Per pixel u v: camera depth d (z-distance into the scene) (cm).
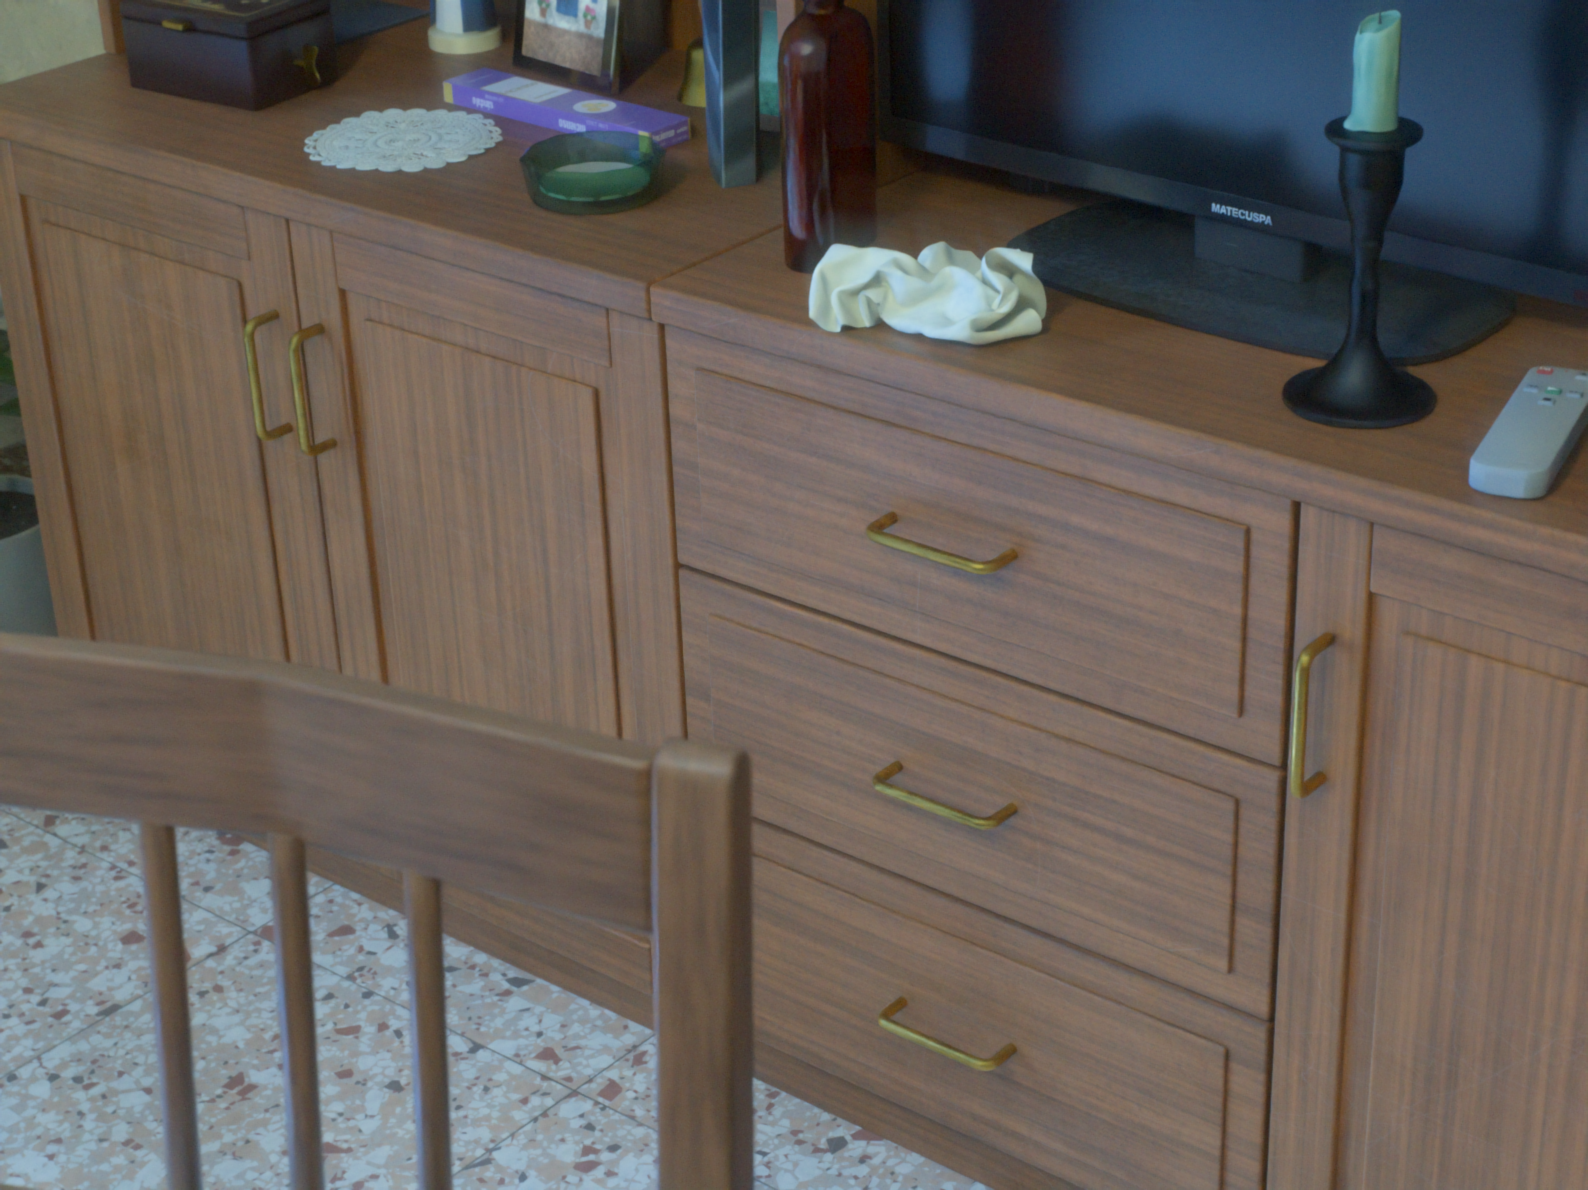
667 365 210.7
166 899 118.8
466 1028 251.4
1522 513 169.6
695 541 215.8
